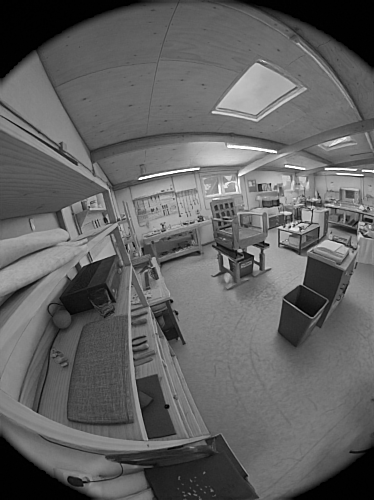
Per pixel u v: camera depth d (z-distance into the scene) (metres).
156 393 0.472
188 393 0.977
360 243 1.600
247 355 1.314
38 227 0.473
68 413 0.123
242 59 0.424
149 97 0.911
